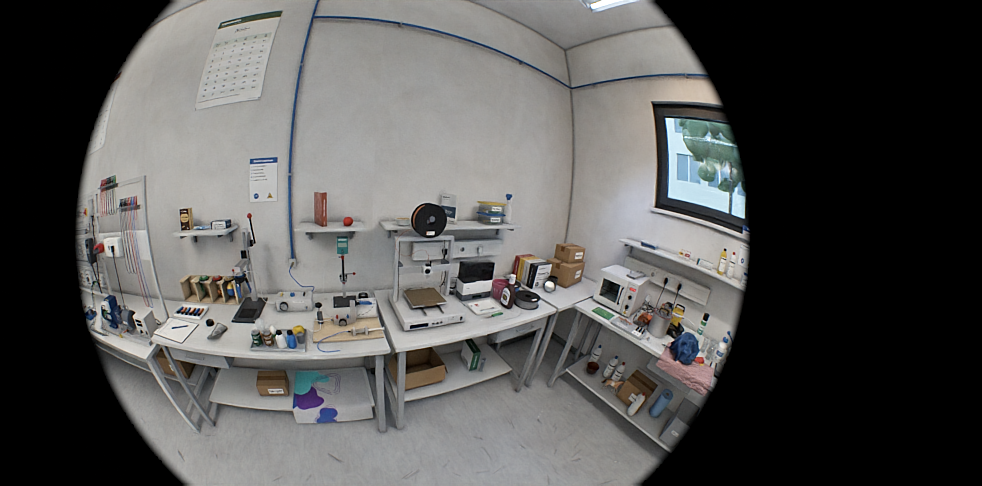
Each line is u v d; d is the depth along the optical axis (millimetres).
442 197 1774
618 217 1705
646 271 1350
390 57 1436
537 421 1343
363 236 1697
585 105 1866
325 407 1343
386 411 1558
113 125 607
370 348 1114
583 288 1829
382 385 1220
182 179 1147
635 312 1280
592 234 2028
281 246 1527
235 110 1190
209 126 1142
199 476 404
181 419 781
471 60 1614
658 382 976
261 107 1256
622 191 1634
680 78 640
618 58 1235
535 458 993
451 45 1534
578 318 1532
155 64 686
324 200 1386
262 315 1253
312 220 1560
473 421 1452
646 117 1193
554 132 2032
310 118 1393
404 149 1643
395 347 1142
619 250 1701
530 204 2107
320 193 1379
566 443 1037
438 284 1979
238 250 1423
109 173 724
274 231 1489
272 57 1168
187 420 739
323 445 1141
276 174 1407
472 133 1769
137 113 763
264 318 1227
